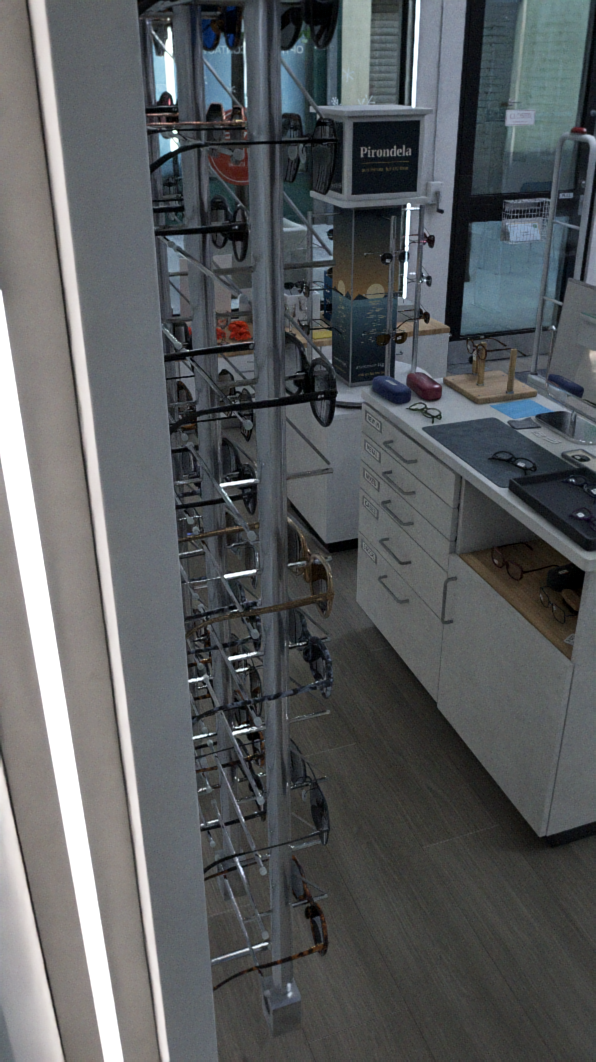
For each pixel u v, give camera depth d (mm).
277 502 714
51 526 417
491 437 2511
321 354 681
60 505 414
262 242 621
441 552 2546
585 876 2290
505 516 2491
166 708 423
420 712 2869
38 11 301
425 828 2437
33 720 460
